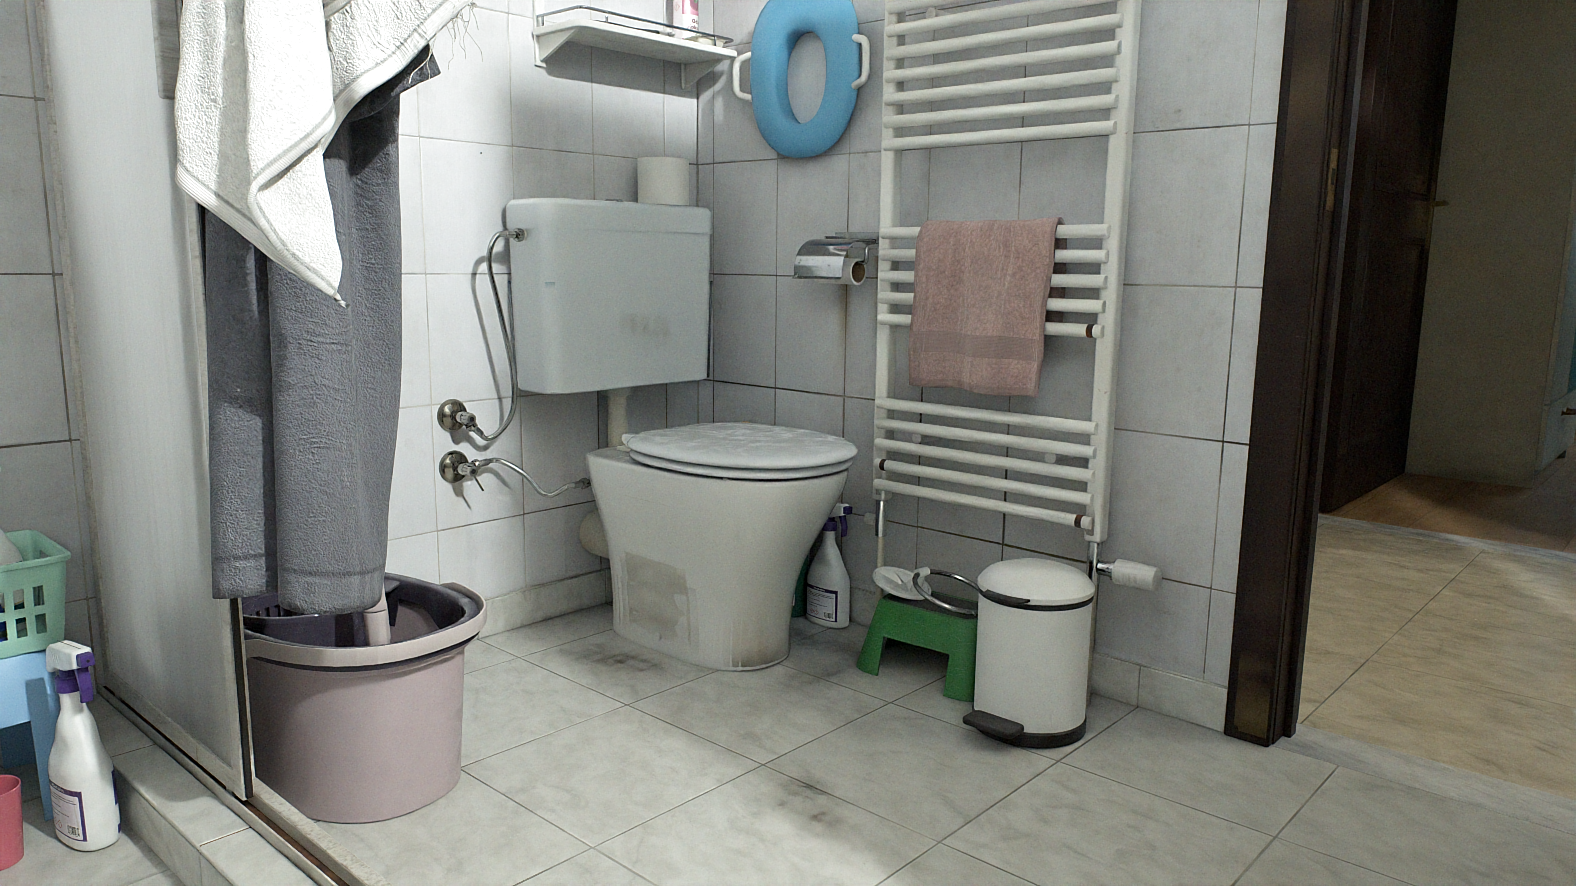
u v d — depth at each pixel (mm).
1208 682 1818
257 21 970
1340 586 2644
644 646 2174
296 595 1135
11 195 1543
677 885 1348
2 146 1528
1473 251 3892
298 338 1116
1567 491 3810
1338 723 1850
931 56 2043
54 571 1448
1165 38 1744
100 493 1589
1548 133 3704
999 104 1959
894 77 1995
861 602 2310
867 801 1564
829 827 1491
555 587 2336
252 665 1488
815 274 2122
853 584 2333
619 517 2114
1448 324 3972
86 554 1670
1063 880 1369
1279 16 1626
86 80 1412
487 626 2219
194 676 1407
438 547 2125
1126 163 1742
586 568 2406
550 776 1627
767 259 2388
